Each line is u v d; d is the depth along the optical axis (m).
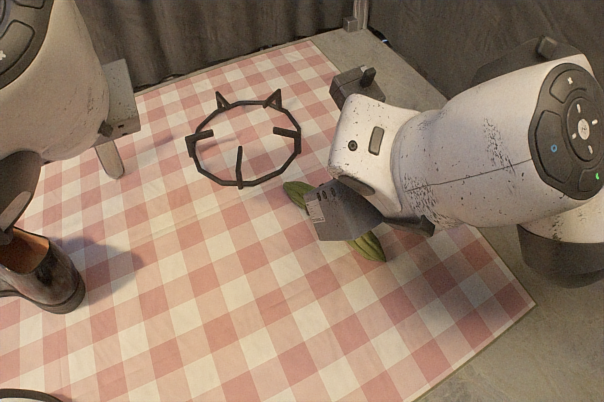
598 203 0.235
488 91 0.210
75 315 0.470
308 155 0.645
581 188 0.178
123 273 0.510
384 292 0.485
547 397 0.388
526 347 0.428
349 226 0.346
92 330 0.457
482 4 0.599
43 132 0.184
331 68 0.812
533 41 0.247
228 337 0.454
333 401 0.405
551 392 0.391
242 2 0.779
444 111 0.246
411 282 0.493
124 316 0.470
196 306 0.479
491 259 0.508
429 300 0.475
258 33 0.856
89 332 0.455
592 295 0.463
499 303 0.467
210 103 0.745
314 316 0.468
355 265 0.512
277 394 0.411
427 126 0.267
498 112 0.195
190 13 0.748
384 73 0.800
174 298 0.487
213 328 0.461
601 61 0.434
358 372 0.424
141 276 0.507
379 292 0.486
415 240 0.533
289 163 0.626
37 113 0.162
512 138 0.187
